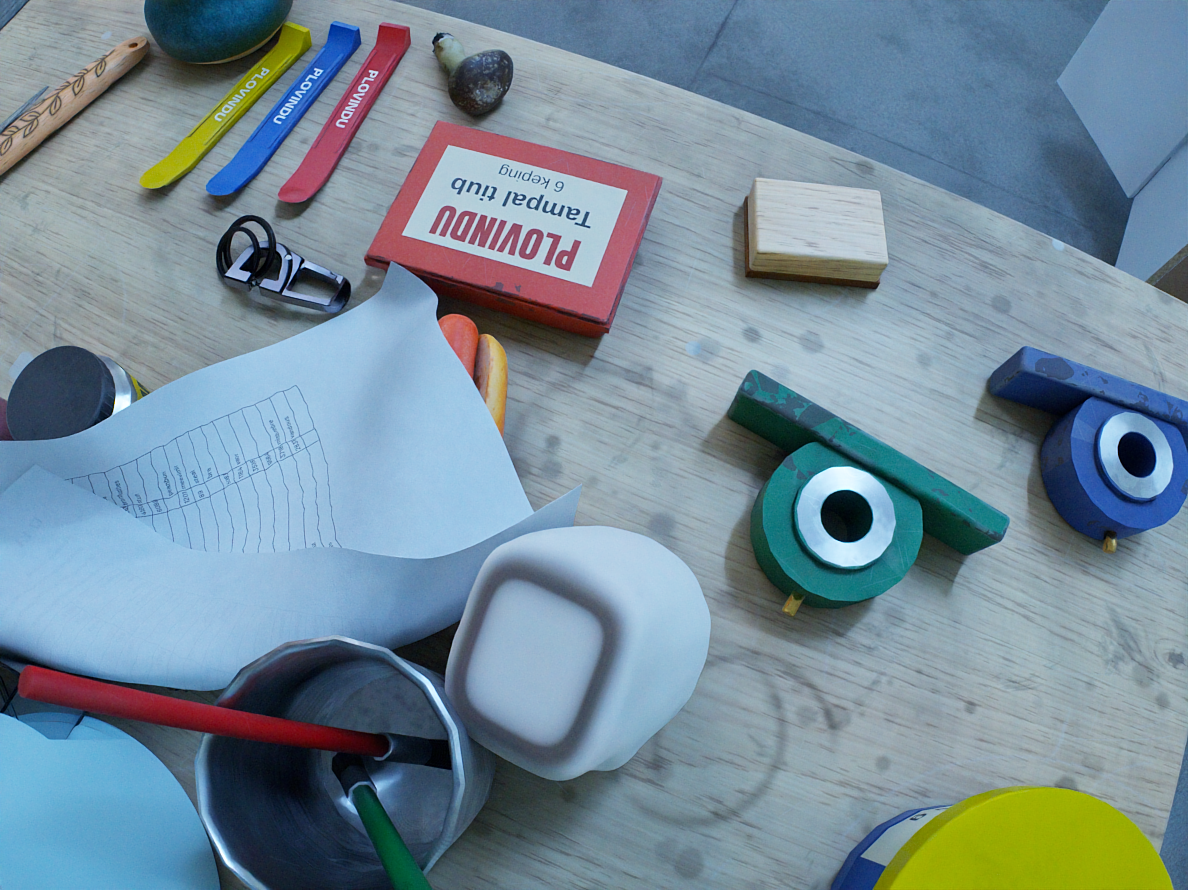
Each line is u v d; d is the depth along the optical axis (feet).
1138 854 0.694
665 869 0.917
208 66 1.362
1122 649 1.023
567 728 0.693
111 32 1.403
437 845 0.623
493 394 1.019
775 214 1.176
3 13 1.431
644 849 0.925
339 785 0.933
